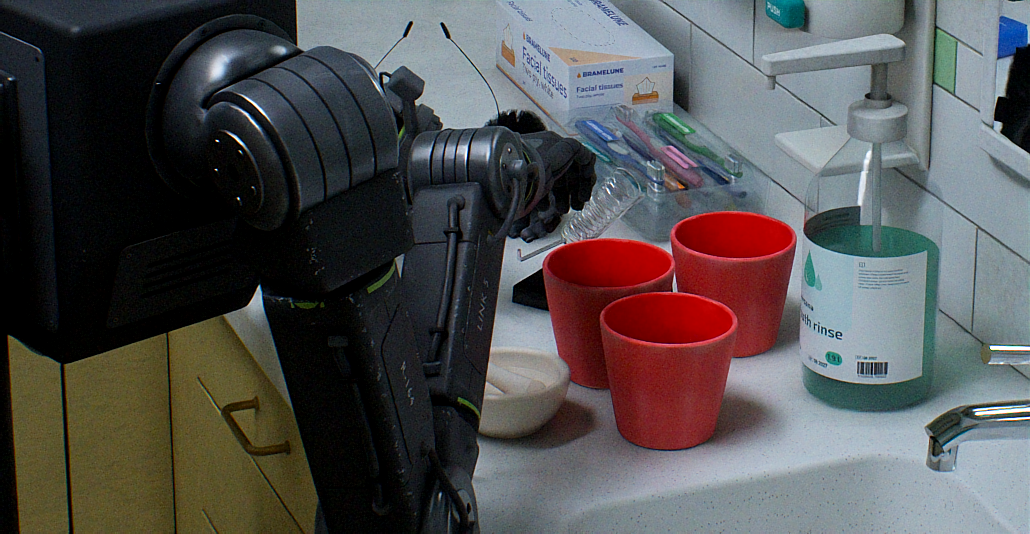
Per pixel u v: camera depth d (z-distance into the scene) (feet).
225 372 9.131
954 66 8.387
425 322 6.892
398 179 6.141
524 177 7.161
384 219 6.130
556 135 7.670
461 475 6.624
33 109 6.163
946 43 8.412
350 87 6.058
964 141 8.381
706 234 8.459
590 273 8.255
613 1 10.667
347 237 6.072
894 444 7.813
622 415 7.753
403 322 6.384
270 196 5.984
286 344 6.214
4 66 6.210
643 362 7.627
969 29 8.279
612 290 7.935
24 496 9.765
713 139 9.953
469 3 11.286
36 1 6.163
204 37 6.214
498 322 8.491
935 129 8.532
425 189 7.093
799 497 7.692
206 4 6.206
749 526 7.644
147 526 9.990
